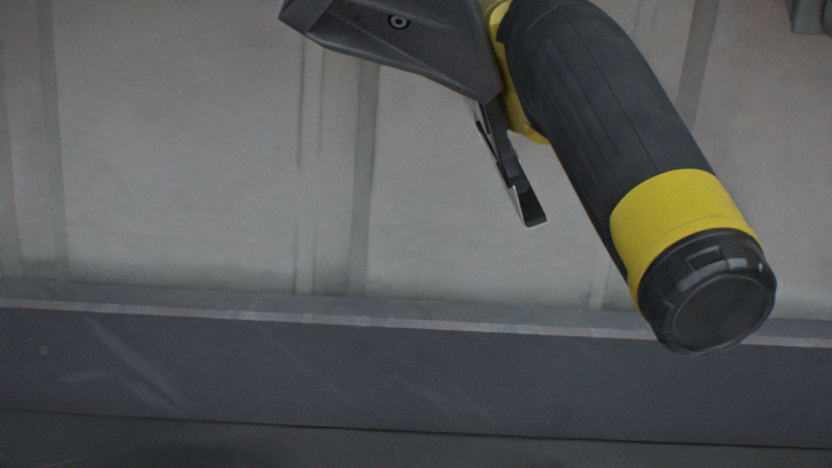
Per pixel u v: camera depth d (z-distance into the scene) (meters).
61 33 0.859
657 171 0.549
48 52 0.871
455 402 0.962
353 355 0.940
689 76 0.882
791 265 0.954
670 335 0.534
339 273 0.969
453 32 0.659
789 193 0.922
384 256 0.950
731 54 0.867
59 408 0.966
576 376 0.950
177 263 0.953
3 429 0.959
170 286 0.963
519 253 0.948
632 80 0.579
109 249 0.946
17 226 0.948
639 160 0.554
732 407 0.965
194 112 0.889
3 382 0.953
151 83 0.878
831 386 0.955
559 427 0.974
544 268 0.955
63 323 0.925
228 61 0.870
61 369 0.947
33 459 0.946
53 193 0.931
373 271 0.956
